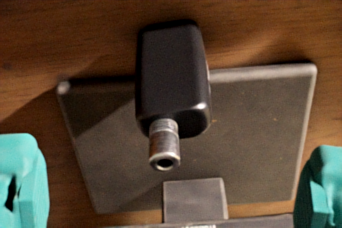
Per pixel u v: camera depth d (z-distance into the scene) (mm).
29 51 375
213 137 430
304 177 222
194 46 334
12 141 215
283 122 419
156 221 548
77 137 425
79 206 523
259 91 393
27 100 412
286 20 362
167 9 352
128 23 360
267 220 366
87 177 466
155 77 318
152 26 358
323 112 432
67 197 511
